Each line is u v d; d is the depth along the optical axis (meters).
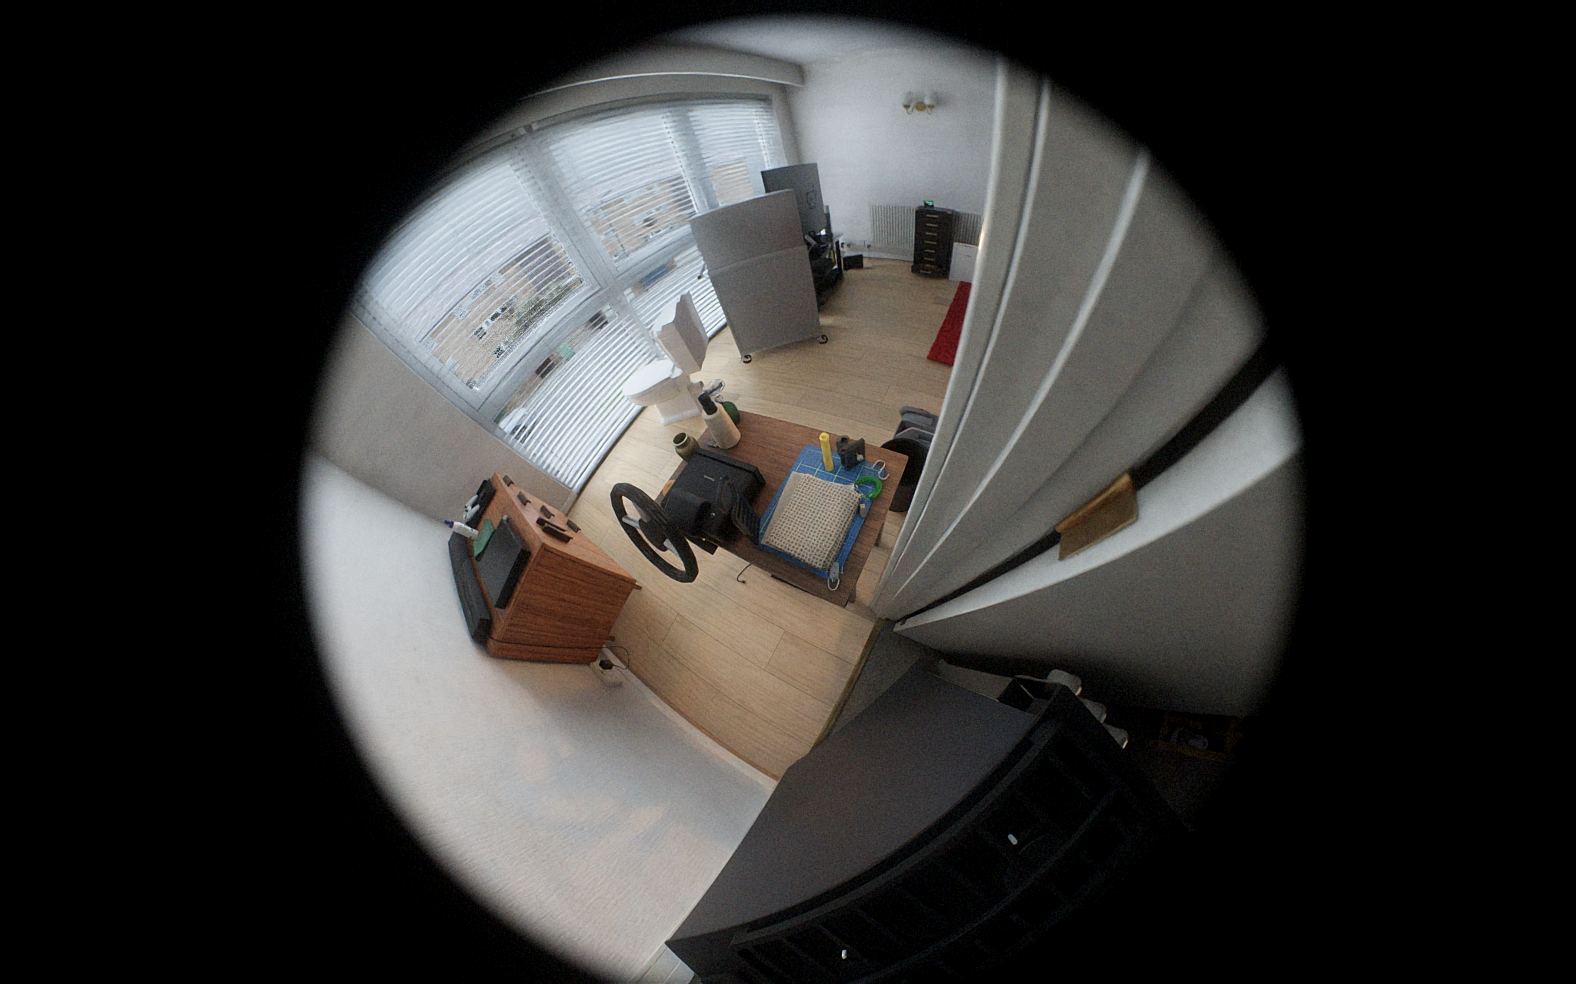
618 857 0.280
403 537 0.527
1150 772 0.459
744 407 1.742
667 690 1.090
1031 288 0.068
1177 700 0.211
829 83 0.884
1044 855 0.123
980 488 0.174
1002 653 0.482
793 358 1.890
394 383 0.452
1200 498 0.052
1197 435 0.101
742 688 1.057
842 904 0.140
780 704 1.008
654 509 0.443
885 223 2.176
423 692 0.257
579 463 1.692
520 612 0.643
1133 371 0.058
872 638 1.061
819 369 1.785
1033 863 0.122
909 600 0.566
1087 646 0.225
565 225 0.836
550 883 0.142
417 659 0.301
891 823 0.240
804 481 0.648
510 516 0.778
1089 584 0.136
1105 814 0.127
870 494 0.626
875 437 1.465
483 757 0.274
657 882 0.265
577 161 0.603
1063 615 0.194
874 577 1.166
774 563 0.613
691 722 1.008
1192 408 0.052
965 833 0.159
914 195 1.797
